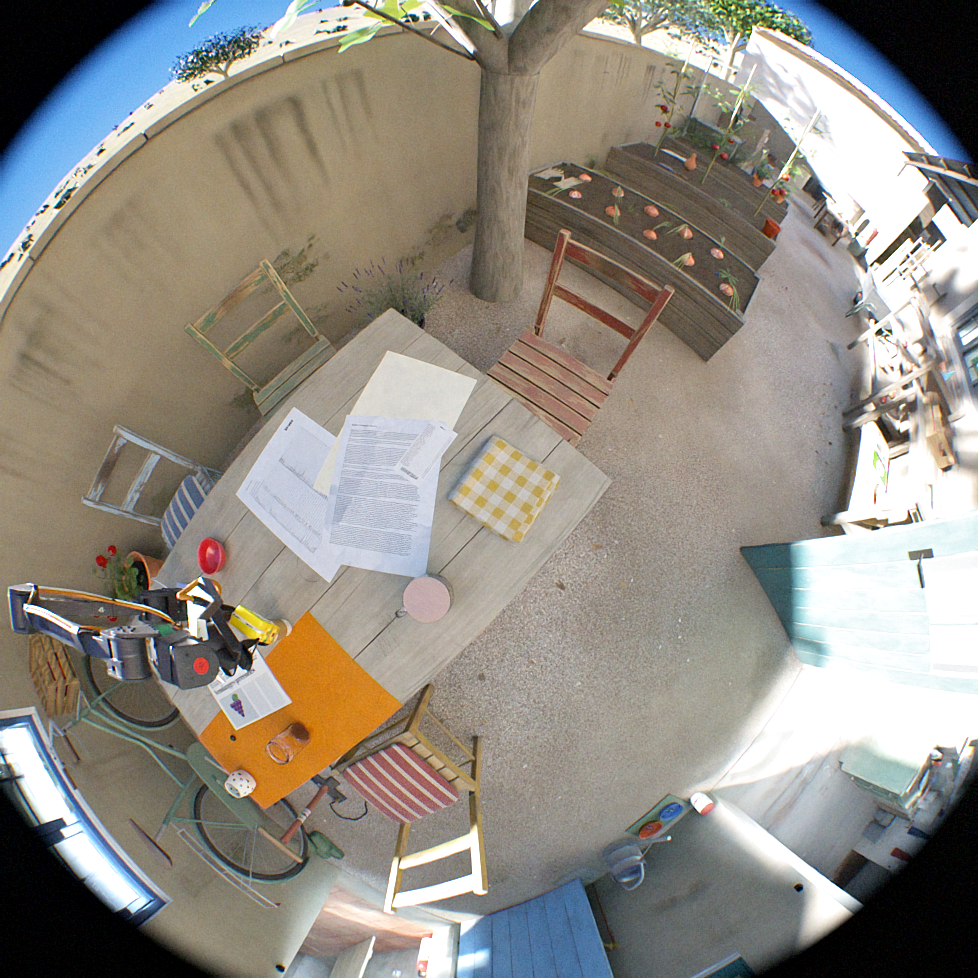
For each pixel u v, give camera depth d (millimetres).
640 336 932
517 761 1169
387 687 633
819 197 2888
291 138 621
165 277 661
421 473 754
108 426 759
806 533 1407
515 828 1038
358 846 960
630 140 1891
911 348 1069
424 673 643
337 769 781
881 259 2028
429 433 778
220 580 686
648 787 1078
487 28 296
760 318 1809
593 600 1372
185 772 800
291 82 406
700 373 1661
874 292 1374
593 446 1548
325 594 686
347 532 721
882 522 1060
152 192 389
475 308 1759
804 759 952
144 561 1060
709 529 1438
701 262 1407
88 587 874
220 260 815
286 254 1044
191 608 290
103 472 665
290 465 763
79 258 301
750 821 678
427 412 792
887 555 525
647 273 1515
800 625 1110
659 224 1369
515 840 1008
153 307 693
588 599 1373
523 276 1827
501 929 573
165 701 1117
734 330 1353
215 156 471
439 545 716
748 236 1672
